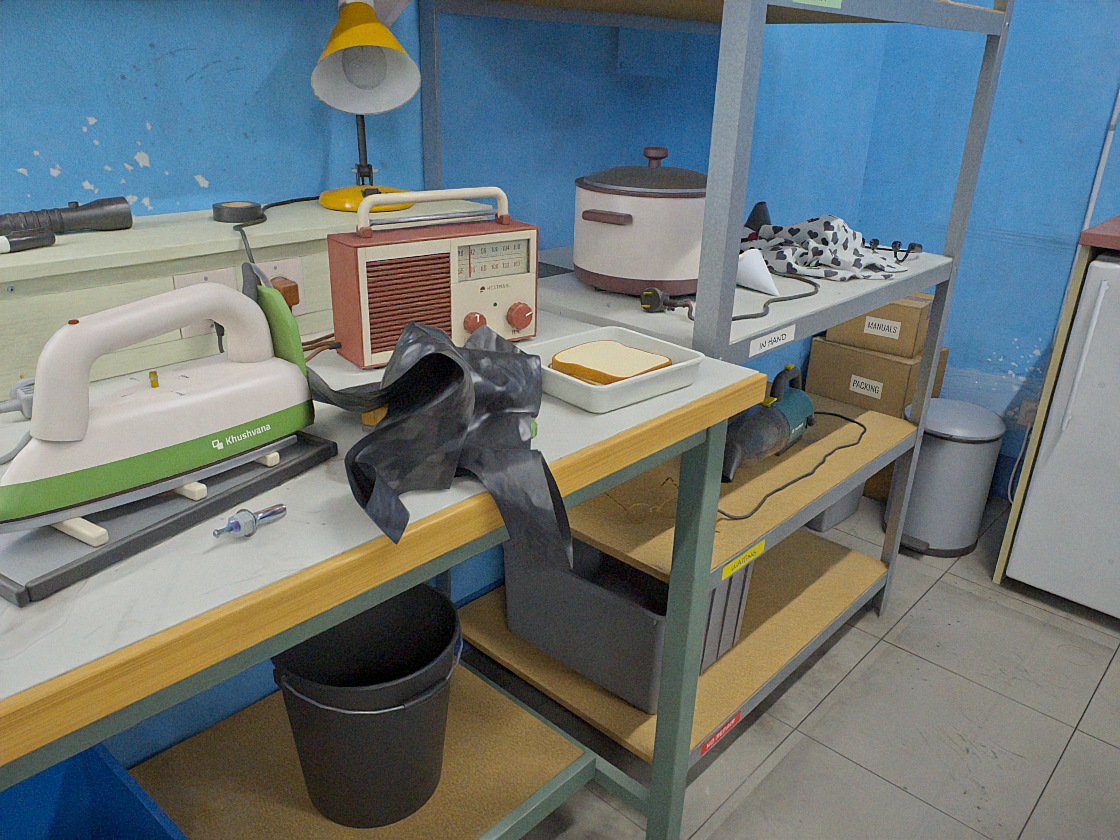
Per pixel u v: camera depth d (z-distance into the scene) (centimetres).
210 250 98.1
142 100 107.9
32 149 100.6
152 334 66.0
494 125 151.2
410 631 134.7
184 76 110.8
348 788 118.4
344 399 74.8
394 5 118.1
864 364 251.3
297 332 75.5
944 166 249.0
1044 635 198.4
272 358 75.9
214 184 117.6
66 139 102.9
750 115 102.1
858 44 239.6
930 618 203.4
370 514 62.0
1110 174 221.9
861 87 248.2
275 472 71.5
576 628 157.7
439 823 123.9
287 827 122.5
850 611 186.4
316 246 109.4
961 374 261.3
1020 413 248.5
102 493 63.6
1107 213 224.6
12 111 98.1
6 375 87.4
